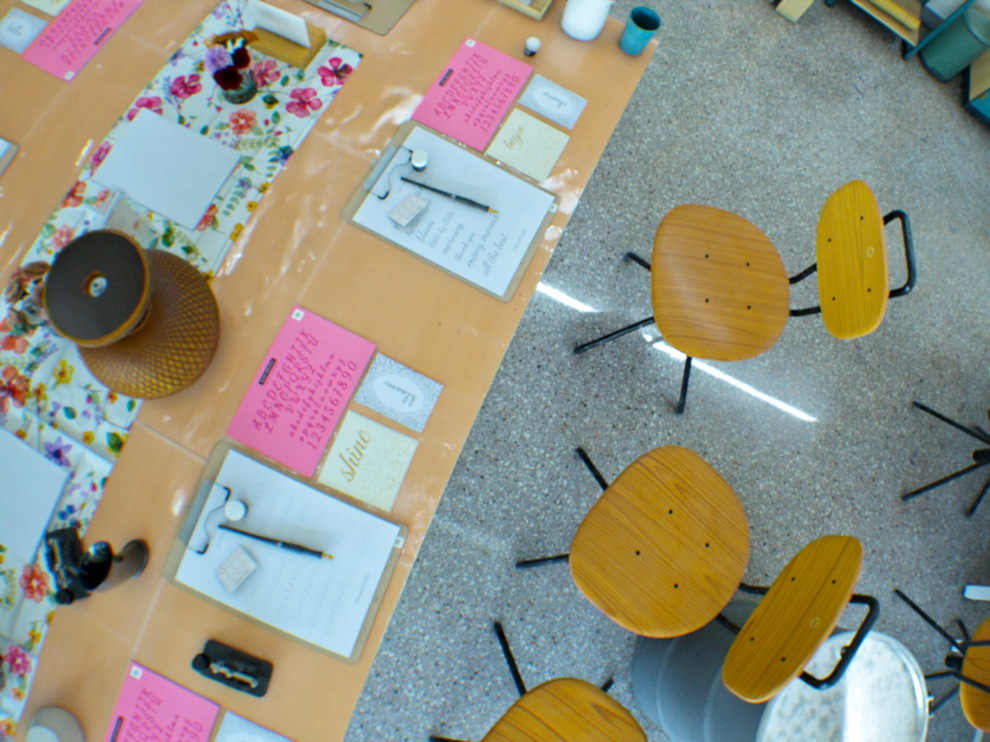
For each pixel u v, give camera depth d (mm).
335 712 813
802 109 2573
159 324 692
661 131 2264
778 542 1996
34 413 743
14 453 710
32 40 855
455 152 1129
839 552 1170
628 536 1319
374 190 1053
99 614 712
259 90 1020
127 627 725
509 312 1094
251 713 763
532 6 1283
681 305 1514
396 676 1484
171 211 906
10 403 728
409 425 980
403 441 970
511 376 1829
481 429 1756
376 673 1467
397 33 1155
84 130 873
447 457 990
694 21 2492
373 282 1019
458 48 1196
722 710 1223
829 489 2120
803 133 2533
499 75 1211
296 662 814
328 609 851
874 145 2686
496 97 1195
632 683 1697
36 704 624
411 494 953
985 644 1565
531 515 1742
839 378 2259
